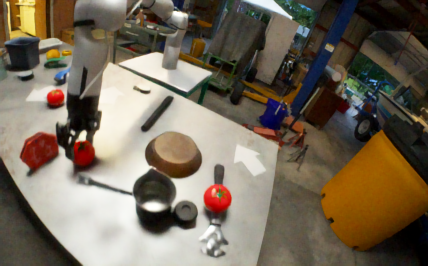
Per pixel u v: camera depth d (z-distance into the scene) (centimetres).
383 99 296.8
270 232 124.4
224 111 250.4
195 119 67.2
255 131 212.8
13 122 36.3
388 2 279.3
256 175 53.7
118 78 74.4
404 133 90.3
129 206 34.4
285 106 218.9
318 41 575.9
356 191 124.3
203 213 38.8
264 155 62.8
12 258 48.8
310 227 136.2
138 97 67.2
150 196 37.9
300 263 106.8
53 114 45.4
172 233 33.0
